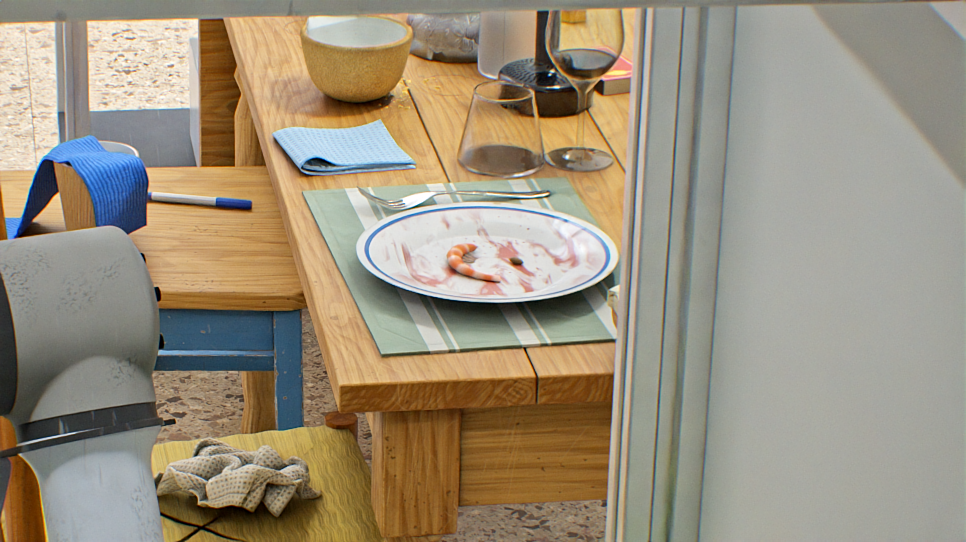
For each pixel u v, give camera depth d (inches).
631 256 55.67
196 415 160.86
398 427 96.46
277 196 112.49
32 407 47.75
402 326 99.01
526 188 111.18
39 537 102.05
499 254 104.39
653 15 52.70
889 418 44.25
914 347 42.87
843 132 46.20
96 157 134.74
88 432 47.43
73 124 157.98
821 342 47.92
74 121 157.94
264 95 121.24
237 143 149.29
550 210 106.77
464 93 121.66
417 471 97.22
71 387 47.51
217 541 110.35
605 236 104.50
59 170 134.98
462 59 125.24
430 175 112.70
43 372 47.36
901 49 43.00
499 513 150.28
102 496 47.70
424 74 123.90
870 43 44.56
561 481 98.65
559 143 116.13
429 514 97.95
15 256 47.58
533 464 98.26
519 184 111.56
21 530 101.69
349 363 96.40
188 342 133.77
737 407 53.81
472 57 125.27
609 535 58.36
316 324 100.74
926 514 42.56
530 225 106.07
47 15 30.64
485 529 148.64
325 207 109.19
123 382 47.80
